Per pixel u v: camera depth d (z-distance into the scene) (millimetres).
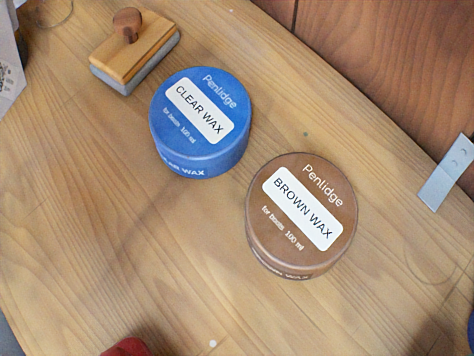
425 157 387
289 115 406
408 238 351
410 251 345
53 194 368
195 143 349
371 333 315
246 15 467
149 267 340
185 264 342
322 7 395
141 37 418
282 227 317
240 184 374
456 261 340
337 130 399
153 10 472
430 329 314
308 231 316
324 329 318
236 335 316
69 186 372
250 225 319
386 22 340
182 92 372
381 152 389
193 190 371
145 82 424
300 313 324
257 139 394
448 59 307
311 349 311
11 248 344
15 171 379
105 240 350
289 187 332
